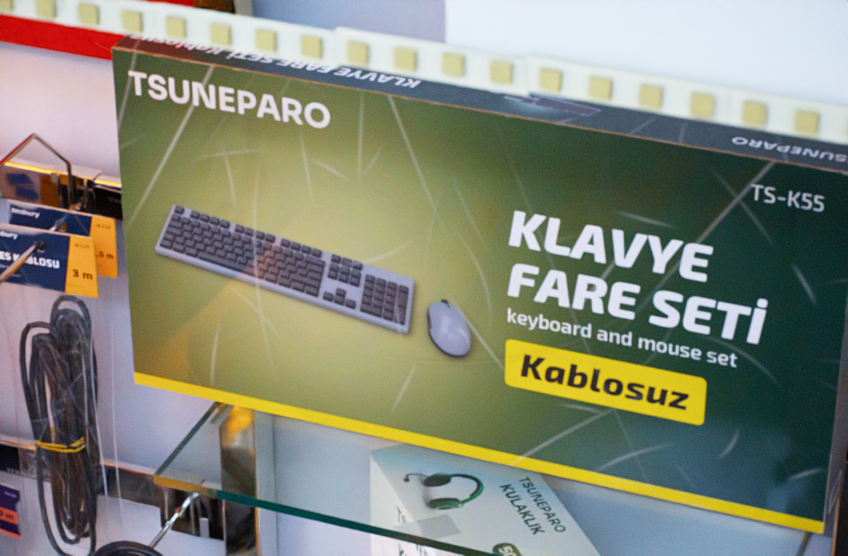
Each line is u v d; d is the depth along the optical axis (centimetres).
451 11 78.7
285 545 178.1
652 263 143.2
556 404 150.8
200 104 149.8
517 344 149.7
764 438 146.3
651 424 148.9
